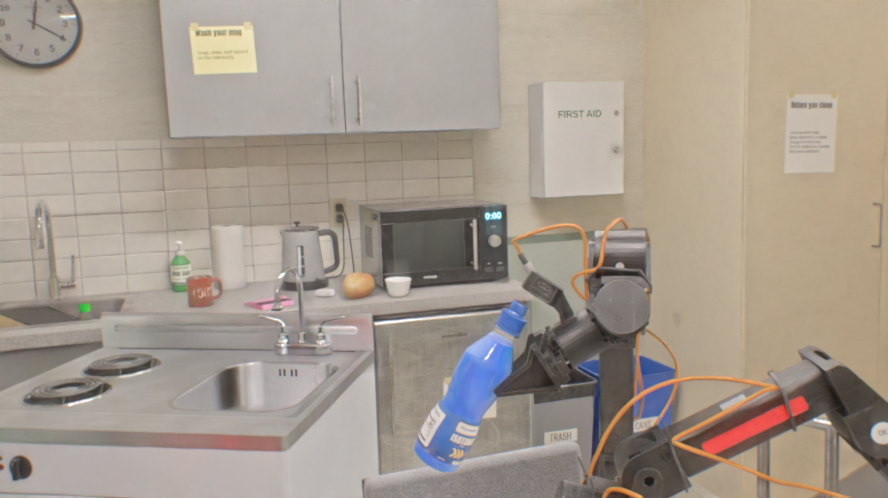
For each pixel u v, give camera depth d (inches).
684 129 127.25
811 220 117.97
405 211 110.01
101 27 112.59
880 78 118.68
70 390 70.26
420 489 58.99
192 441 59.99
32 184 111.91
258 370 79.53
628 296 36.43
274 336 83.83
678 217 130.40
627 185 138.86
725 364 121.39
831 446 79.71
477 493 60.52
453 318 106.10
